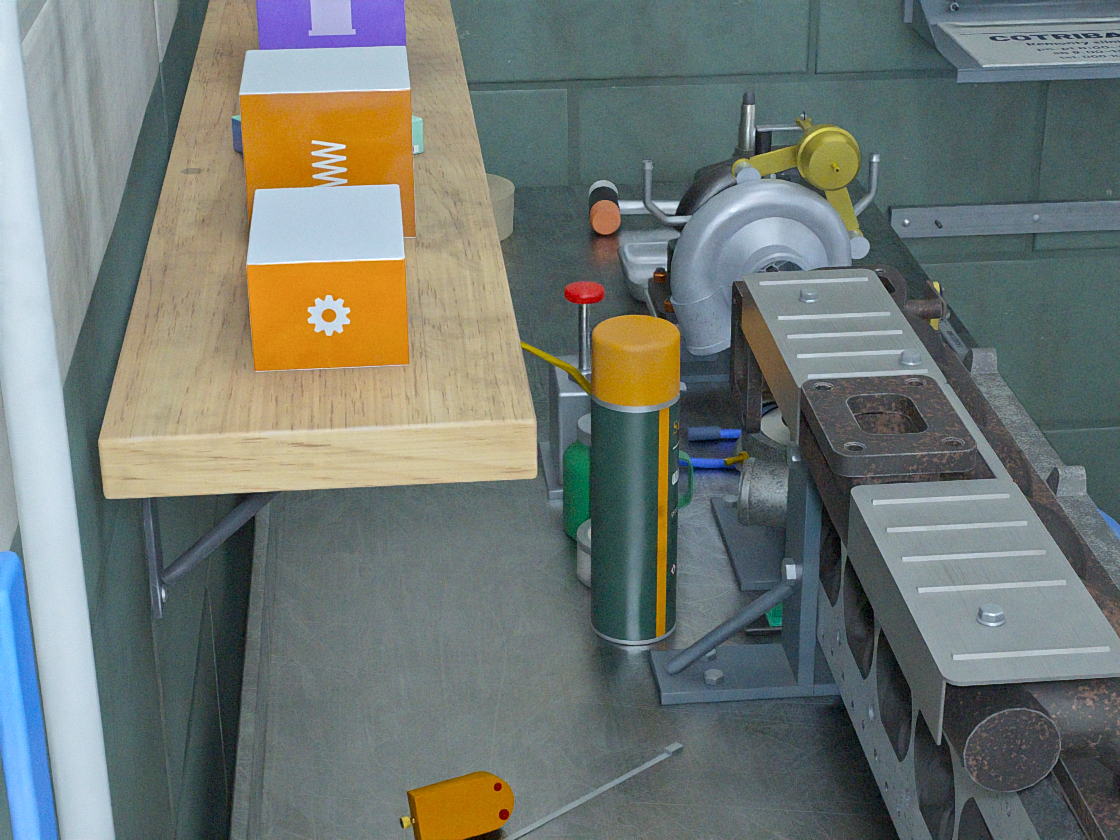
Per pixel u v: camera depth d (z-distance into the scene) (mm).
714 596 1606
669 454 1485
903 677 1270
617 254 2310
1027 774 911
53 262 798
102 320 933
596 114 2556
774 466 1587
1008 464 1159
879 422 1136
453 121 1104
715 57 2539
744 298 1326
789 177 1934
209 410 765
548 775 1386
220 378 792
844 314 1263
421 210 971
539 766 1396
